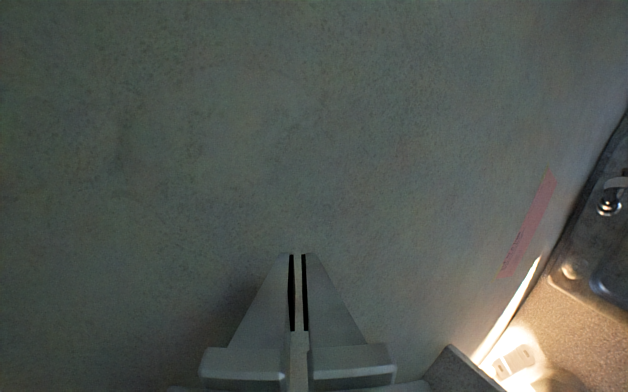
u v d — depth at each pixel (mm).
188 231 137
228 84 120
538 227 496
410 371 403
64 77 84
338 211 182
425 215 235
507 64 224
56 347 118
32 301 105
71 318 117
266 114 135
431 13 159
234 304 169
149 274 134
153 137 112
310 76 138
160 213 126
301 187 161
